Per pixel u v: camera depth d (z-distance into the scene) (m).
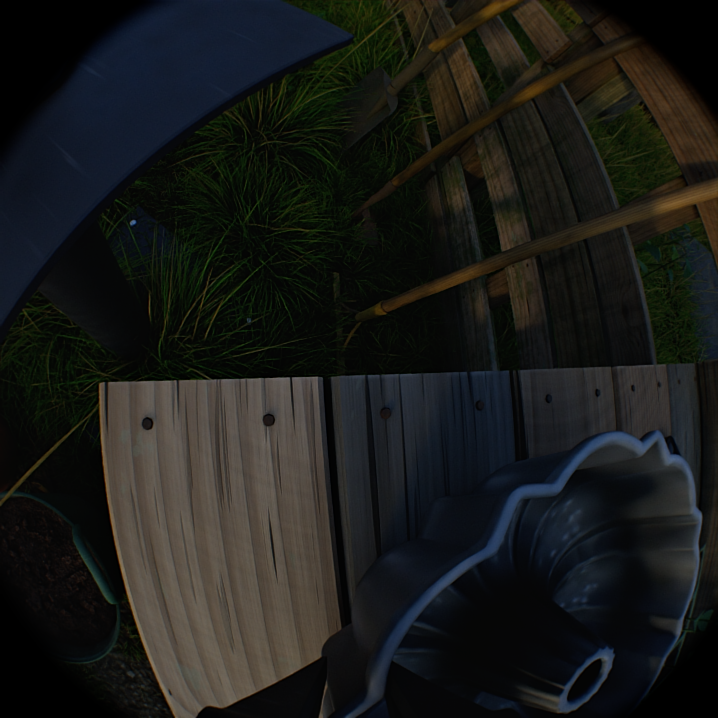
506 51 0.817
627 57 0.392
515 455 0.239
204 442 0.176
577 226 0.503
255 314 0.926
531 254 0.580
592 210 0.583
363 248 1.045
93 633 0.507
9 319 0.118
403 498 0.207
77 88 0.131
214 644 0.157
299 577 0.180
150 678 0.701
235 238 0.953
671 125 0.372
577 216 0.626
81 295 0.421
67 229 0.129
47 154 0.124
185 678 0.145
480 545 0.114
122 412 0.163
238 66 0.169
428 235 1.141
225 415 0.181
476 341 0.951
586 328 0.630
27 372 0.675
